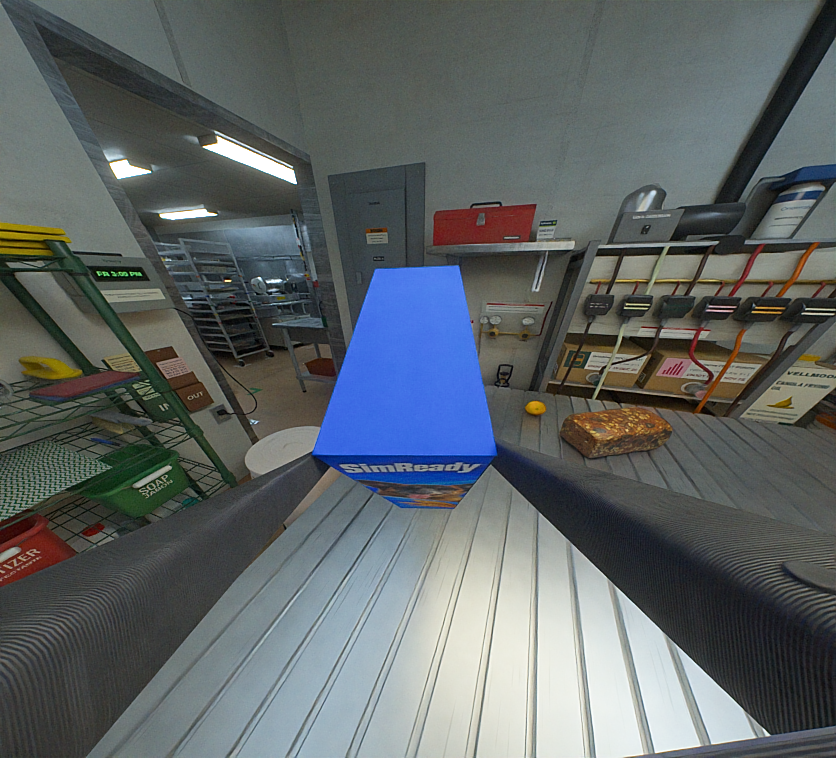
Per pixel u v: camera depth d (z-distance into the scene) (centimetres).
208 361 112.2
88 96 167.9
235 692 30.2
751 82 84.0
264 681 31.0
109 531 83.2
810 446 73.5
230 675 31.6
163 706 29.2
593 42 89.0
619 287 91.8
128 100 171.8
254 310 339.5
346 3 101.9
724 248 77.5
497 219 107.2
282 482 7.7
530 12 89.7
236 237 553.7
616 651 33.4
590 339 124.2
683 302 84.0
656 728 27.8
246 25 98.3
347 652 34.1
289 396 256.4
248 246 556.9
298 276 687.2
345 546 46.5
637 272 87.9
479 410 11.3
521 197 118.4
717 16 79.5
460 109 108.5
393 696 29.9
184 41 84.0
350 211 141.3
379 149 124.9
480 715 28.7
